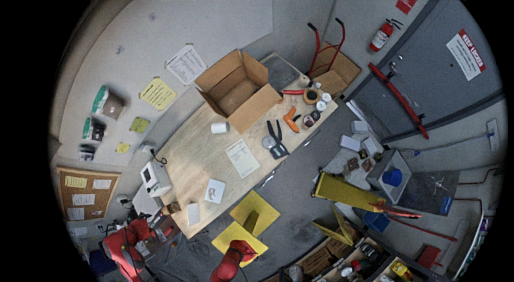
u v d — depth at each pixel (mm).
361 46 997
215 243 766
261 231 1452
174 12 269
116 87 267
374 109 1503
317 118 786
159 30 283
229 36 584
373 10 595
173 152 795
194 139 817
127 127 434
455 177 532
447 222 356
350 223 1269
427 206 741
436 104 652
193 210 662
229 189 749
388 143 1573
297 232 1459
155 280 812
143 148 612
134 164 628
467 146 373
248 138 820
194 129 833
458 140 484
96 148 261
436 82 548
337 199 1009
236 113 688
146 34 247
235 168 778
